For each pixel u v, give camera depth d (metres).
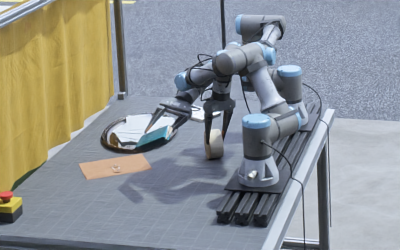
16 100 3.229
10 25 3.171
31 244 2.839
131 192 3.096
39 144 3.369
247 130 2.963
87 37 3.820
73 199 3.067
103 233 2.817
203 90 3.326
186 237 2.762
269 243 2.707
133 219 2.898
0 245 2.879
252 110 3.831
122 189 3.124
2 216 2.926
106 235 2.803
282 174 3.060
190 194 3.056
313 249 3.965
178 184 3.139
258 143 2.960
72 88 3.668
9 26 3.163
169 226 2.838
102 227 2.856
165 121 3.695
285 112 3.053
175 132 3.579
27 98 3.301
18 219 2.944
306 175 3.192
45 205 3.034
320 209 3.917
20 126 3.266
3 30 3.122
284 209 2.920
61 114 3.555
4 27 3.129
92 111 3.878
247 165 2.984
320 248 3.955
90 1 3.832
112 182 3.185
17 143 3.246
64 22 3.586
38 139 3.363
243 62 3.052
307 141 3.454
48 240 2.808
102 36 3.937
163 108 3.218
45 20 3.446
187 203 2.990
